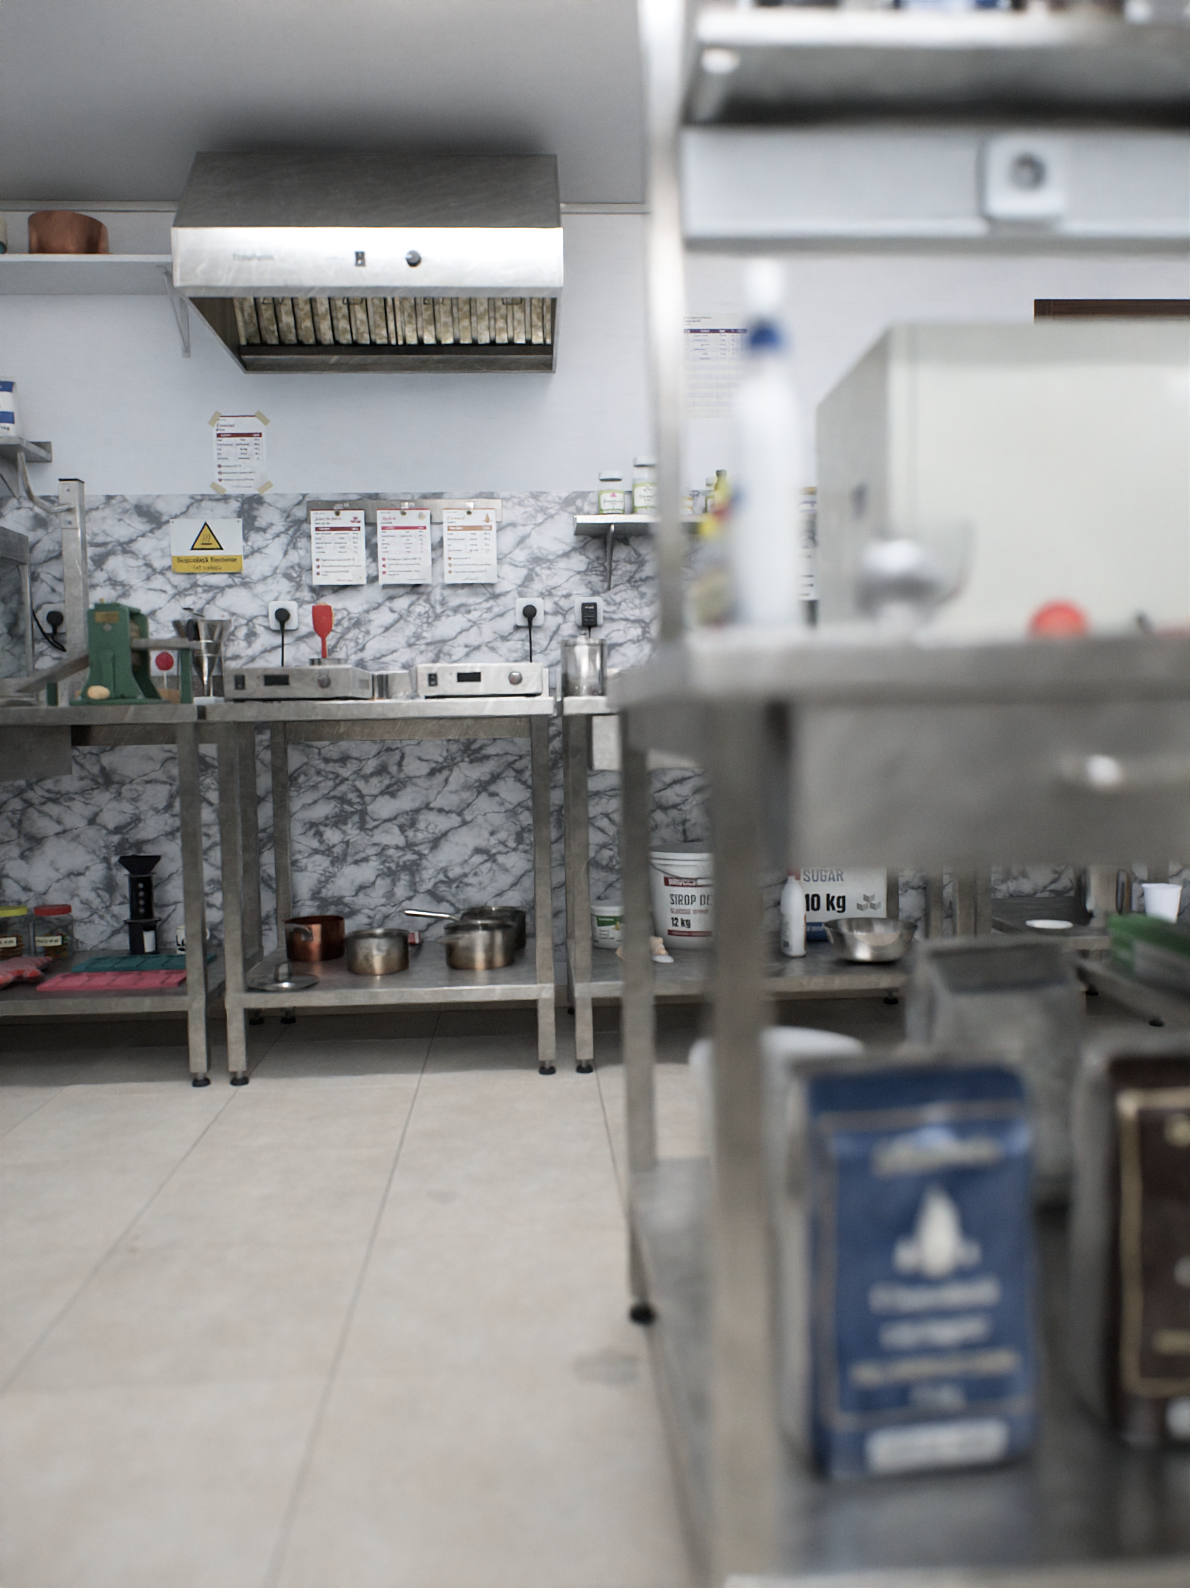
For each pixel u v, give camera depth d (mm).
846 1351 976
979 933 3185
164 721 2769
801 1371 996
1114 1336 1028
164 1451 1416
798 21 1076
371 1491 1335
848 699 827
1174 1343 1014
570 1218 2058
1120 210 1221
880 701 828
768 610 855
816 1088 998
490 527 3430
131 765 3464
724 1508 869
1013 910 3338
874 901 3366
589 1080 2846
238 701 2854
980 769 835
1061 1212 1511
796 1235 1019
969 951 1523
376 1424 1462
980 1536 919
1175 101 1197
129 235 3377
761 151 1197
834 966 3023
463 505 3457
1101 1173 1033
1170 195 1223
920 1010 1536
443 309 3288
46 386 3389
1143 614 1357
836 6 1155
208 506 3432
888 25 1081
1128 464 1345
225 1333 1689
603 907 3296
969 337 1327
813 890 3354
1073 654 825
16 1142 2491
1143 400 1342
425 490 3465
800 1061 1013
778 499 850
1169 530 1352
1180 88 1172
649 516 3278
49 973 3119
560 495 3486
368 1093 2778
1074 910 3319
